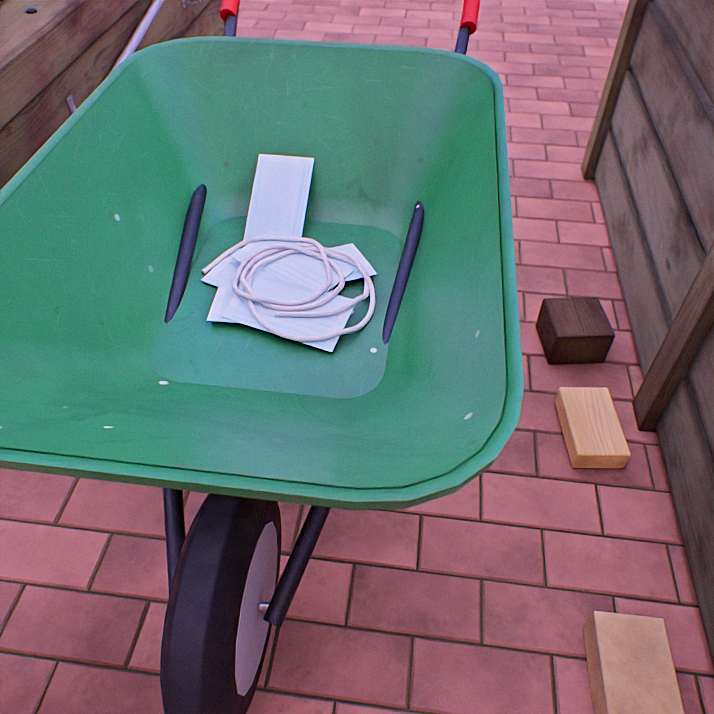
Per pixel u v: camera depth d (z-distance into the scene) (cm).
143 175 99.7
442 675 92.5
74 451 51.4
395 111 108.5
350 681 91.9
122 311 89.7
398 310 95.8
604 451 114.2
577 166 190.4
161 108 106.7
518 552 105.7
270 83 109.5
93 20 148.7
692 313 104.0
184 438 59.3
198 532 70.9
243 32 262.1
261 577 81.6
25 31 129.6
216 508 73.5
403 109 108.3
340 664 93.5
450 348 72.1
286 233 108.0
